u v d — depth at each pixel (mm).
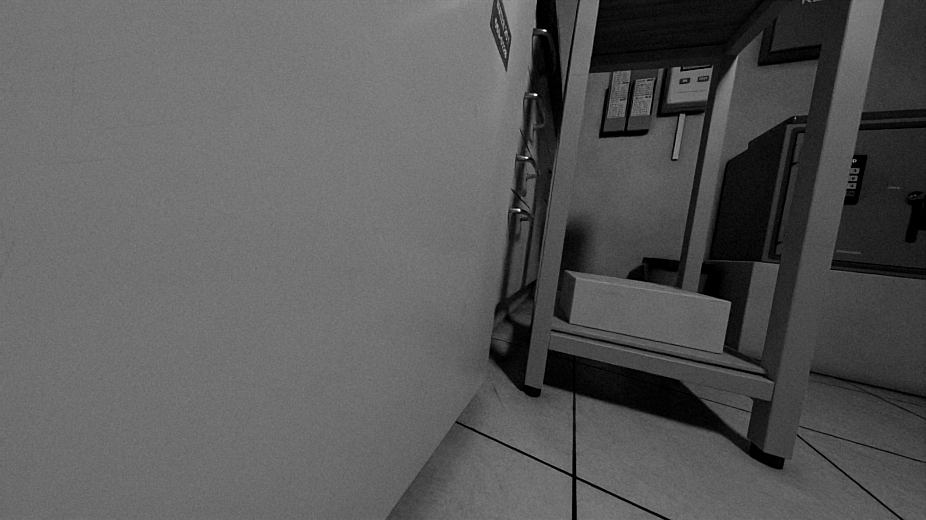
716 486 355
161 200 78
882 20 1057
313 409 137
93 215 67
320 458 146
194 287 87
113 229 70
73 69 62
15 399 61
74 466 70
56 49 59
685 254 696
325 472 151
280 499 127
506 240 627
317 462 145
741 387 415
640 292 503
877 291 808
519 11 358
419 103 184
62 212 63
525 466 348
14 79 56
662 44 687
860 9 369
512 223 659
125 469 78
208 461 97
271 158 103
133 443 79
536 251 1147
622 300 513
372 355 175
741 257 1035
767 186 948
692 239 683
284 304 116
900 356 788
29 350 62
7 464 61
